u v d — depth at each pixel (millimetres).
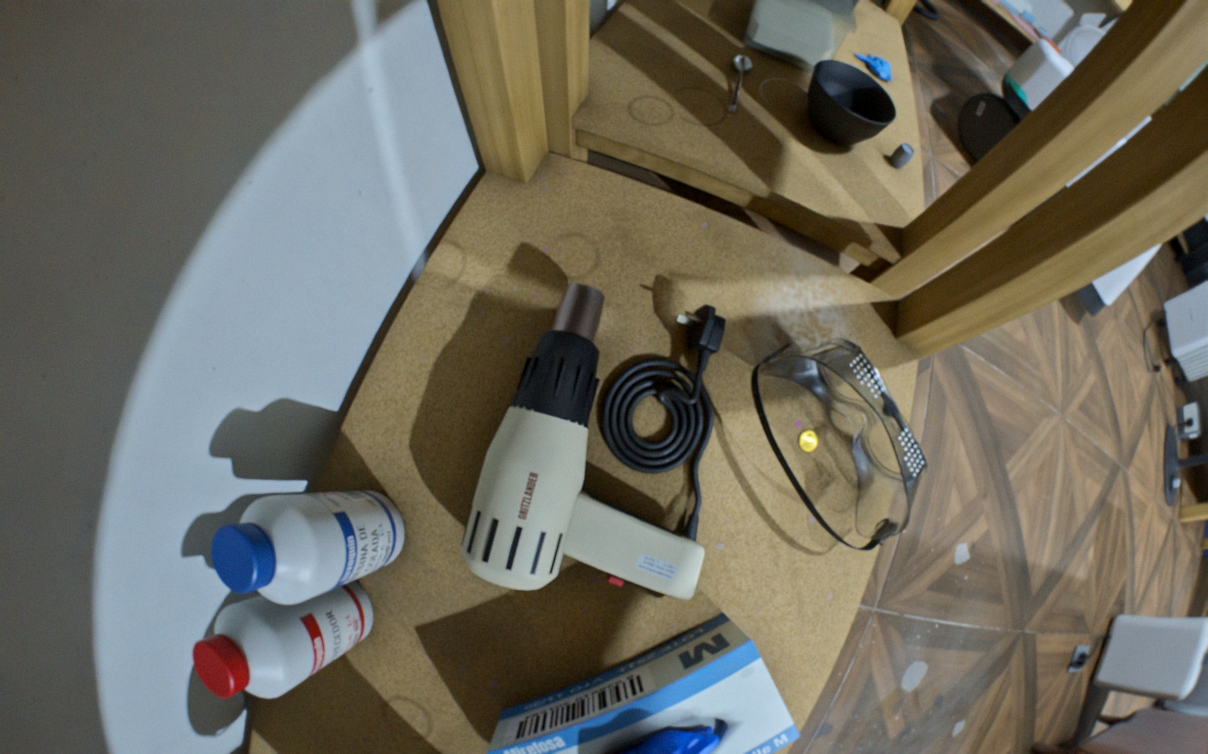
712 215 420
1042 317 611
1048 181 218
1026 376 568
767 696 234
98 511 110
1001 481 509
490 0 214
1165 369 633
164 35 80
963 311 297
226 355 207
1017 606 441
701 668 242
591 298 328
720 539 332
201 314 178
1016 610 439
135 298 127
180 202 138
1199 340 416
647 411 361
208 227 163
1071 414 552
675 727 236
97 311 104
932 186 674
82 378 99
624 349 375
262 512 186
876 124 391
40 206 54
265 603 193
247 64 137
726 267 404
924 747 370
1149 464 523
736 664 243
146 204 117
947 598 454
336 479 328
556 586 316
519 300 383
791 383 374
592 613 310
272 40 143
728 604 316
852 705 409
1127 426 553
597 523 289
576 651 300
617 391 360
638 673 271
